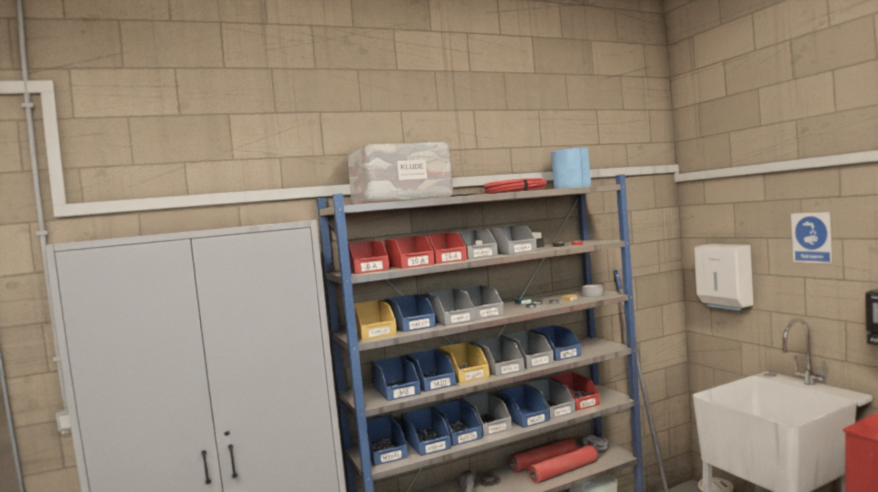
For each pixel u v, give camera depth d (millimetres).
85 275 1822
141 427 1899
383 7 2689
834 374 2686
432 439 2577
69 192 2177
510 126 2988
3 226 2087
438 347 2846
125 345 1875
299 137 2543
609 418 3307
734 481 3300
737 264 3006
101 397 1847
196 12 2352
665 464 3504
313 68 2561
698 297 3427
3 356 2094
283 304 2088
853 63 2450
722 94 3110
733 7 2976
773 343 2983
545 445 3006
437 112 2816
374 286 2703
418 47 2767
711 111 3192
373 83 2678
